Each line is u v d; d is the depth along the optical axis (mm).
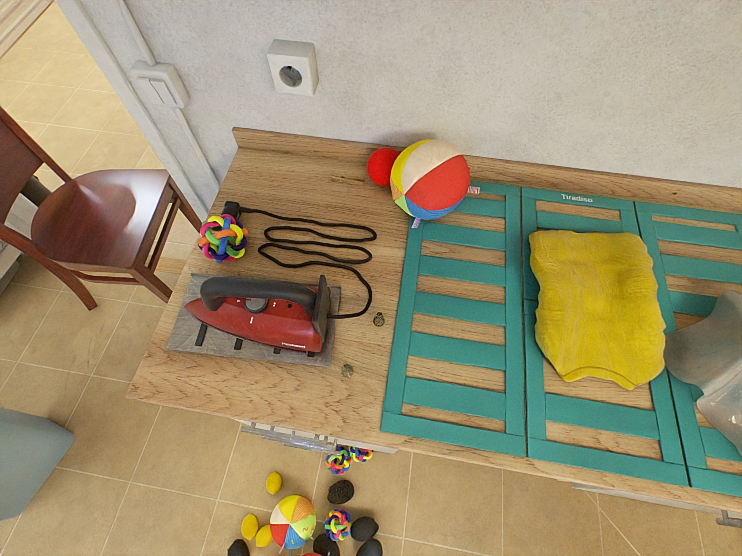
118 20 682
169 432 1439
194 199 1127
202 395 629
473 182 836
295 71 711
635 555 1257
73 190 1413
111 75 777
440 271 732
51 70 2464
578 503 1326
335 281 728
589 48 590
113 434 1436
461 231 775
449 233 773
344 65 684
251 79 743
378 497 1337
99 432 1439
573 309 651
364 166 865
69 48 2574
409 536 1283
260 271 738
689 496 559
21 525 1301
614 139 723
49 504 1330
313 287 645
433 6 575
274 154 884
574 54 601
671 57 582
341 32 633
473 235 770
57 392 1509
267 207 811
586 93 654
